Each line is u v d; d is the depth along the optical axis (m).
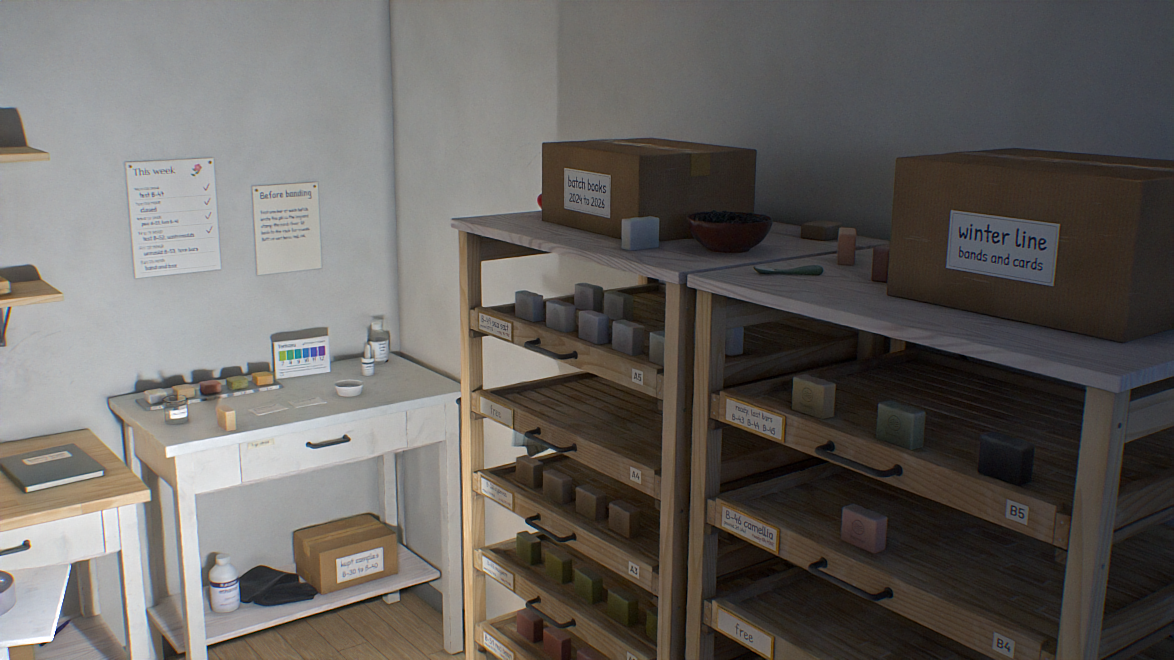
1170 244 1.458
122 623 3.526
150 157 3.310
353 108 3.646
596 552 2.190
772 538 1.795
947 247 1.611
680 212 2.170
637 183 2.109
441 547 3.861
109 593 3.484
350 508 3.918
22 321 3.193
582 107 2.920
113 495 2.846
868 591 1.655
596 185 2.218
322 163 3.621
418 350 3.804
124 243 3.313
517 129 3.167
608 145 2.303
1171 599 1.585
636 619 2.272
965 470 1.509
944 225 1.610
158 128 3.308
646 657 2.108
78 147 3.191
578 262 3.022
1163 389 1.385
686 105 2.610
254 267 3.555
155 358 3.429
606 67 2.821
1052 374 1.358
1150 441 1.694
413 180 3.676
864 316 1.573
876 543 1.736
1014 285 1.540
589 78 2.881
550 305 2.332
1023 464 1.508
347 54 3.600
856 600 1.985
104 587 3.471
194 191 3.399
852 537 1.766
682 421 1.952
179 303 3.440
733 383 2.060
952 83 2.049
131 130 3.265
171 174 3.350
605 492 2.458
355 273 3.761
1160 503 1.510
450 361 3.641
